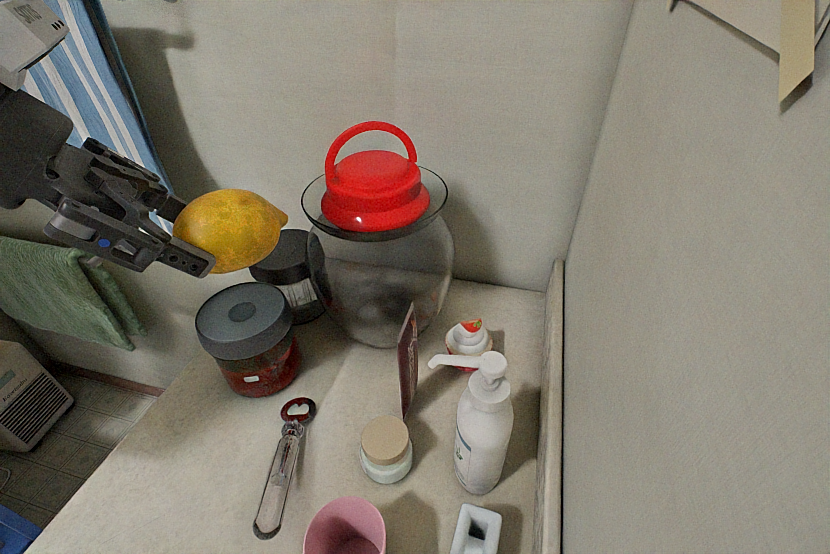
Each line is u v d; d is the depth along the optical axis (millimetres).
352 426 533
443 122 585
